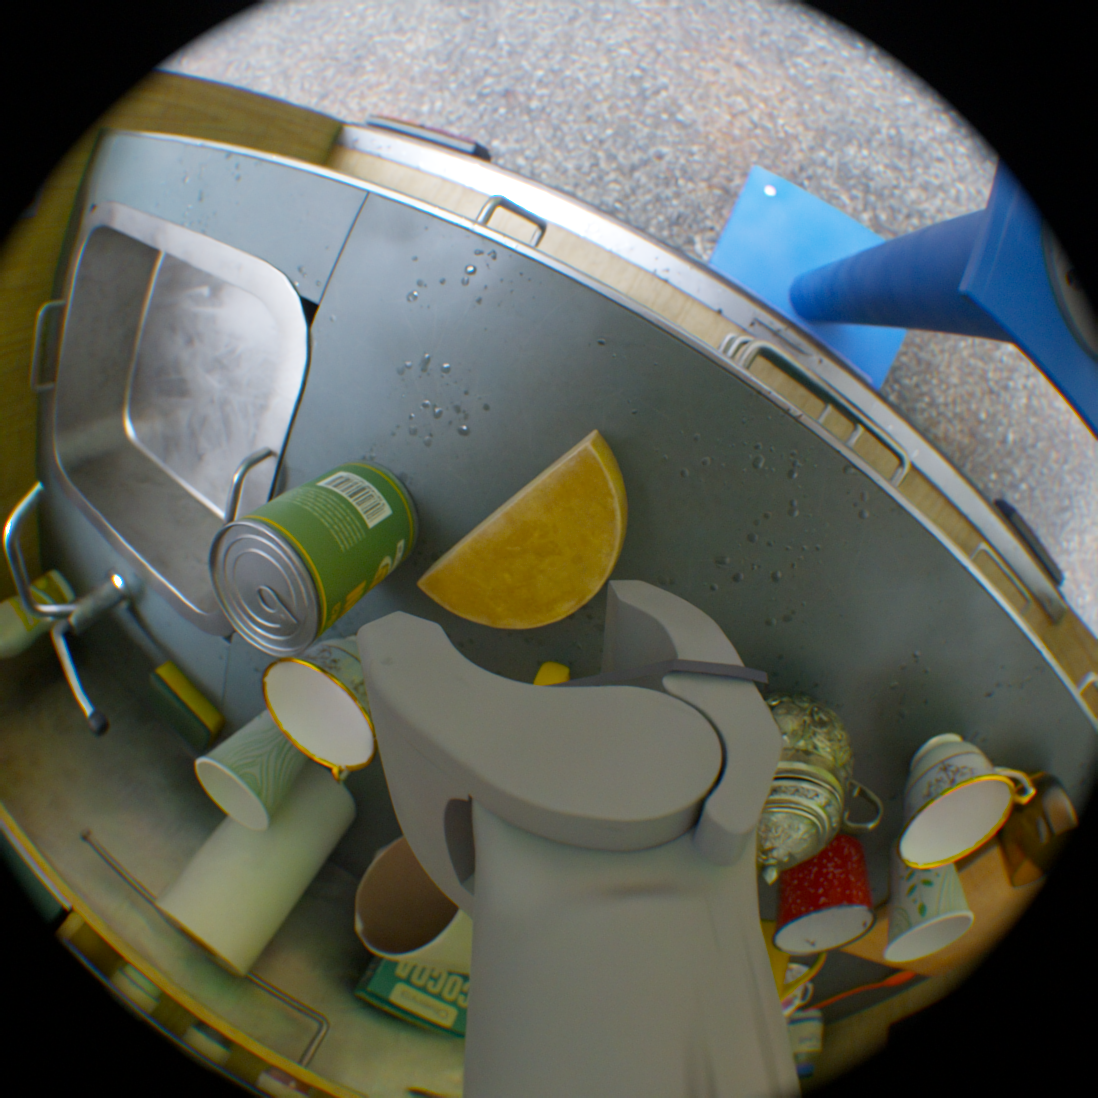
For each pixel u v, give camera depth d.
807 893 0.315
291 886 0.389
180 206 0.302
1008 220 0.146
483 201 0.652
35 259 0.322
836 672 0.309
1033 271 0.151
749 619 0.313
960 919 0.250
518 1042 0.063
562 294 0.271
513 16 0.814
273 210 0.289
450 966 0.373
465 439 0.319
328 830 0.454
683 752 0.109
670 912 0.081
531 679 0.373
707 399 0.272
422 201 0.267
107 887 0.379
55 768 0.441
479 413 0.310
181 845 0.486
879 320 0.508
